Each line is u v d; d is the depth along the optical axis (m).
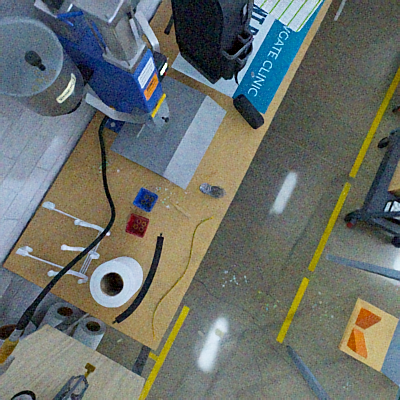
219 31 0.633
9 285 0.903
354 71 1.868
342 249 1.698
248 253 1.691
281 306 1.648
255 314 1.641
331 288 1.665
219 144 0.854
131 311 0.779
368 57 1.882
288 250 1.695
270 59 0.895
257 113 0.806
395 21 1.920
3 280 0.858
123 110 0.765
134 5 0.526
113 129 0.828
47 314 1.155
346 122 1.816
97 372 0.672
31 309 0.518
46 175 0.799
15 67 0.487
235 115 0.868
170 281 0.795
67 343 0.719
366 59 1.880
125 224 0.817
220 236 1.704
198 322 1.632
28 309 0.516
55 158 0.800
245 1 0.613
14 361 0.588
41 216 0.818
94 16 0.375
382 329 1.513
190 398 1.574
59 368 0.627
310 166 1.772
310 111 1.825
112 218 0.734
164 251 0.807
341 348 1.497
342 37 1.902
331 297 1.657
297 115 1.820
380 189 1.550
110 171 0.839
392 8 1.933
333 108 1.829
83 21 0.488
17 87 0.496
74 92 0.477
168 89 0.825
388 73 1.867
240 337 1.622
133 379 0.713
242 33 0.727
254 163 1.771
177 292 0.791
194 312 1.640
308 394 1.582
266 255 1.690
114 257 0.803
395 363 0.974
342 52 1.887
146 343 0.770
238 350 1.611
